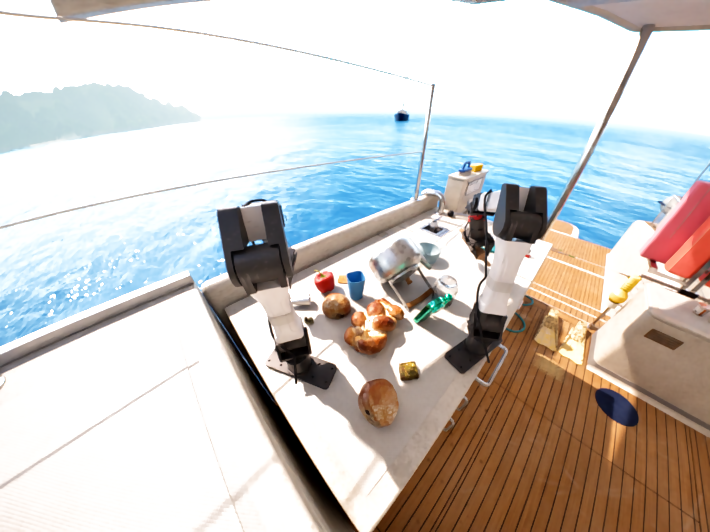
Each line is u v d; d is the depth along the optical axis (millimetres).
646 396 1314
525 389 1419
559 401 1347
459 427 1250
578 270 3768
